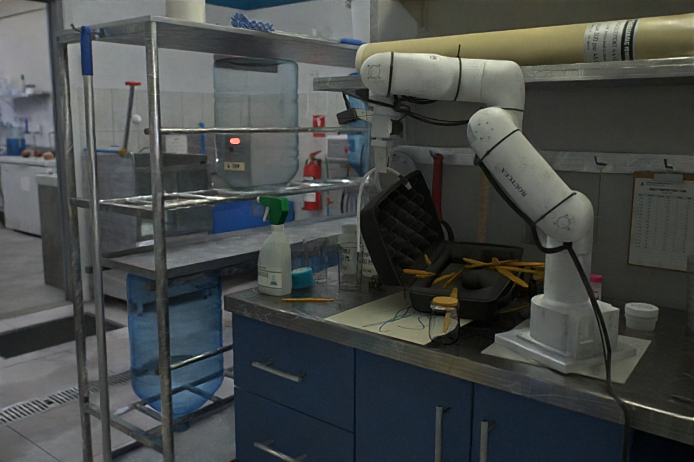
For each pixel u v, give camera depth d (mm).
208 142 5259
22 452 2488
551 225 1057
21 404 2908
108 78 4545
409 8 1766
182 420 1803
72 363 3403
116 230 4247
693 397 1004
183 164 4687
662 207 1442
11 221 7351
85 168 4409
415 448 1283
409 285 1446
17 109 8398
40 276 5298
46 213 4906
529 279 1709
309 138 5175
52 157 6903
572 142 1594
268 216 1595
